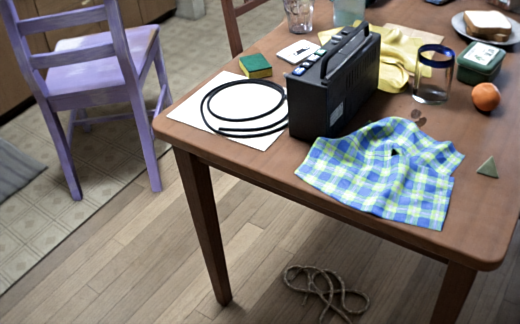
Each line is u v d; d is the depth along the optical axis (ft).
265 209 5.839
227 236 5.562
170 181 6.358
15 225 5.929
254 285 5.011
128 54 5.072
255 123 3.288
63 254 5.508
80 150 7.042
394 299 4.709
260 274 5.114
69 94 5.392
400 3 4.673
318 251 5.284
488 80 3.349
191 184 3.726
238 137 3.172
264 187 3.284
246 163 2.999
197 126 3.318
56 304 4.954
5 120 7.848
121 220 5.880
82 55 4.930
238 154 3.071
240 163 3.010
